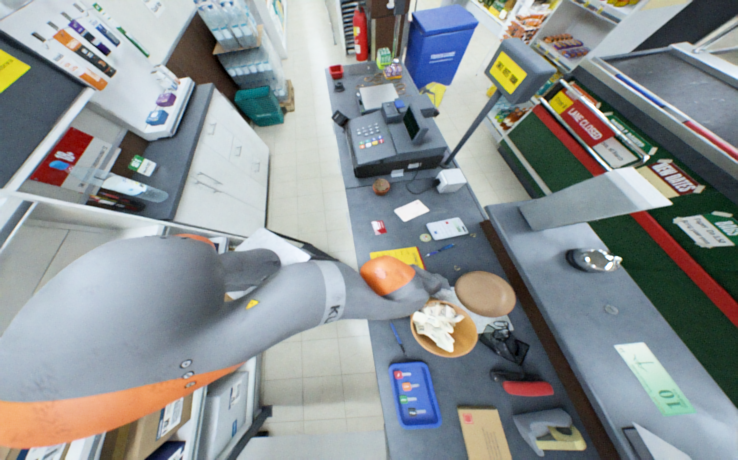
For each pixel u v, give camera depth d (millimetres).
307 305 221
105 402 126
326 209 1785
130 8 1160
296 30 3626
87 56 800
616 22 996
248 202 1495
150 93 1134
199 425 821
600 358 357
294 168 2055
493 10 2787
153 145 1082
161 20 1366
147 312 140
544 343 539
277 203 1871
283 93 2283
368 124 831
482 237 704
